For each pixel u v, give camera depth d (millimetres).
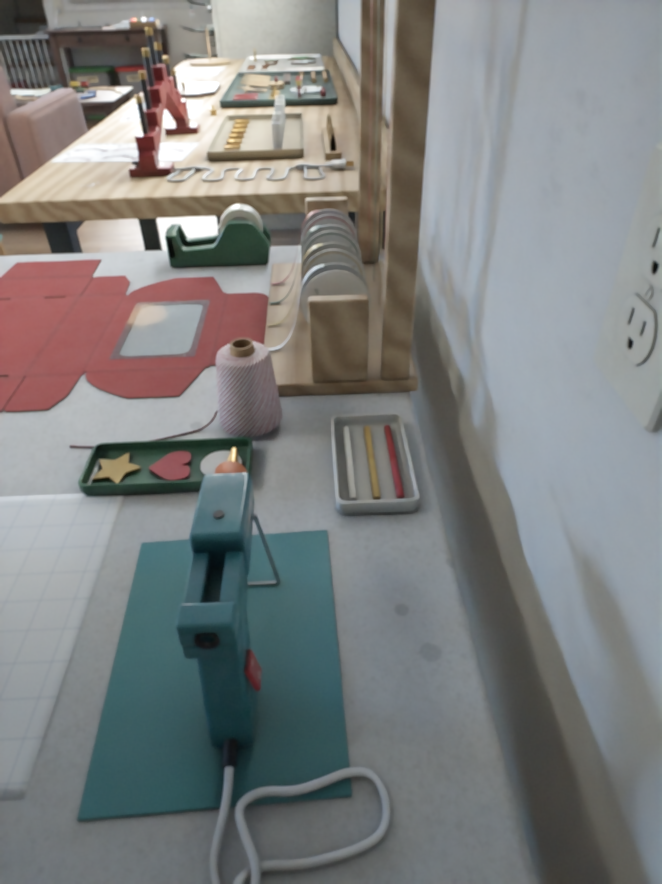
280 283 839
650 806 304
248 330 760
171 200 1039
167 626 416
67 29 5211
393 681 382
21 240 3204
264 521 496
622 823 335
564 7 366
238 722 337
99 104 3987
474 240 590
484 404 578
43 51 6746
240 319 784
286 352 685
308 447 573
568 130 368
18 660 399
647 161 283
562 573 405
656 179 267
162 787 333
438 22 708
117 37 5243
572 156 364
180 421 611
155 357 710
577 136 356
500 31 487
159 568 457
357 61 1805
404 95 469
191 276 905
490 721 362
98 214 1049
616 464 325
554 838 440
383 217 1071
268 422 576
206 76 2264
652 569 293
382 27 711
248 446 567
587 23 337
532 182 430
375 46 723
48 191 1075
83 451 575
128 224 3374
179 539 482
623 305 297
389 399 634
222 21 2664
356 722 362
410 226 533
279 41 2718
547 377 417
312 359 614
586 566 367
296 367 659
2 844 315
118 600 436
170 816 323
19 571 460
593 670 363
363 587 441
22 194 1063
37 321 792
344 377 629
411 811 323
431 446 861
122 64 5689
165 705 371
